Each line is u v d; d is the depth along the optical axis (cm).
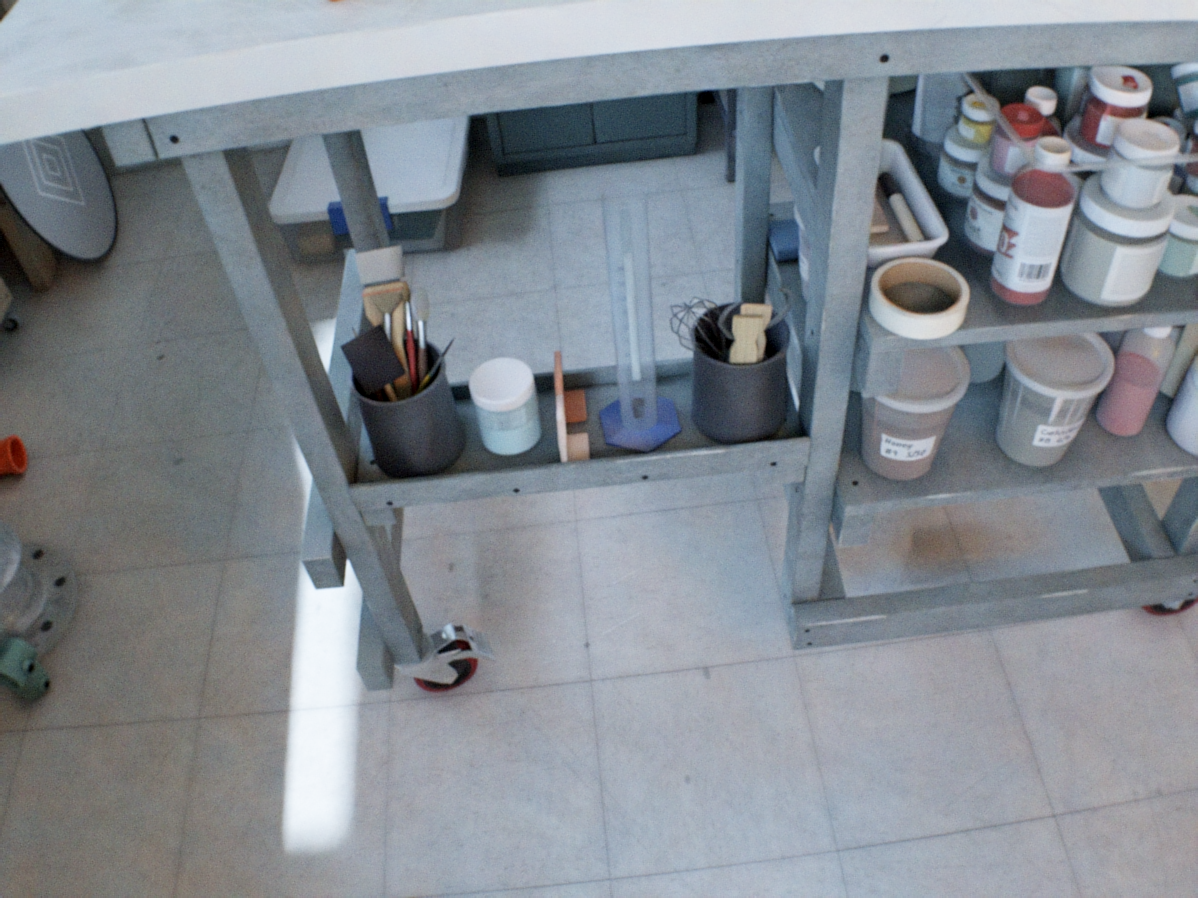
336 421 110.8
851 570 162.6
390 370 110.9
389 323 111.0
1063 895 125.8
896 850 132.4
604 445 116.8
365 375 109.8
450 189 215.2
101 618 167.4
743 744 144.6
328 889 134.7
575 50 68.5
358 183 135.2
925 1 67.0
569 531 172.2
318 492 114.0
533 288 214.7
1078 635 151.0
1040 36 74.1
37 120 68.5
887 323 96.9
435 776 144.9
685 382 122.3
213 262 231.3
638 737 146.7
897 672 150.0
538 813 140.2
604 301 210.1
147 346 213.5
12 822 143.2
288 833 140.4
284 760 148.1
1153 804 132.3
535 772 144.3
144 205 251.0
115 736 152.3
